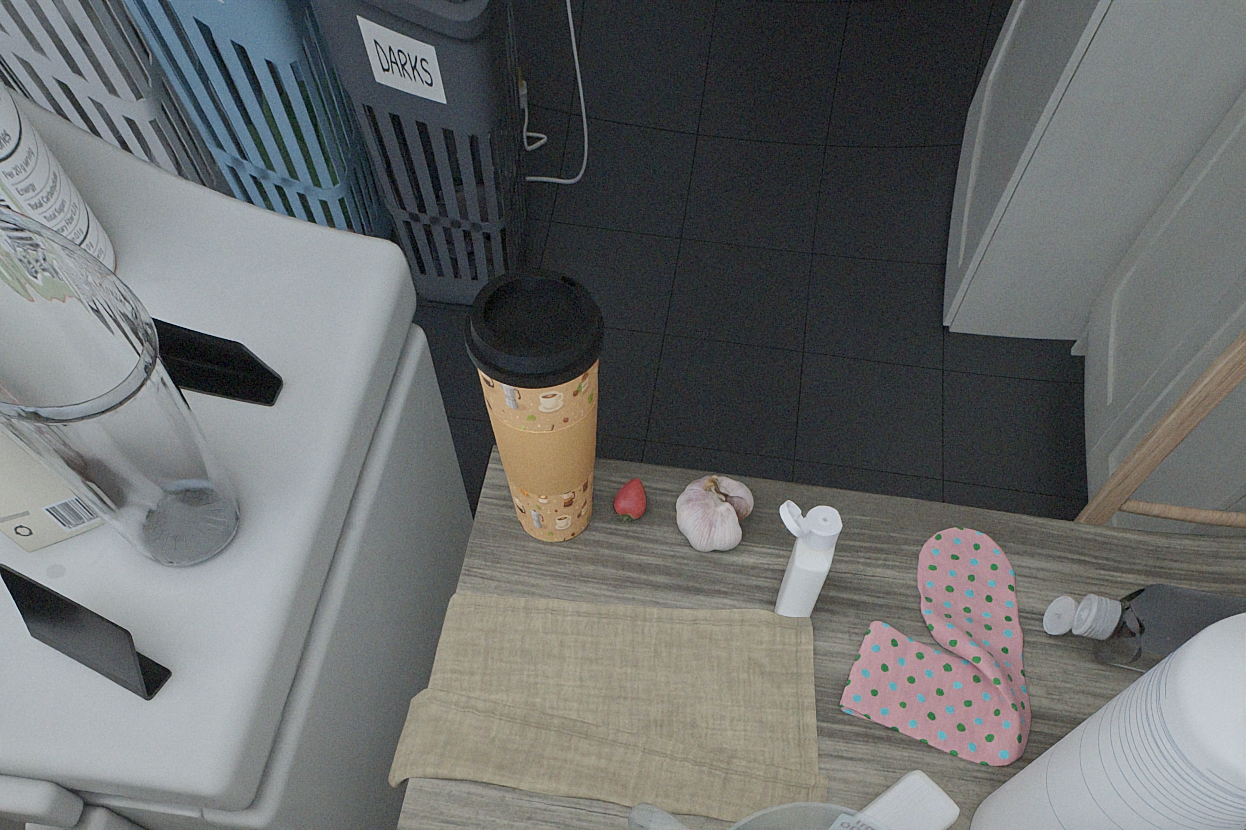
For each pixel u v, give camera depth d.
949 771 0.519
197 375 0.614
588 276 1.904
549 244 1.937
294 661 0.583
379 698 0.762
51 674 0.529
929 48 2.120
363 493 0.674
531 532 0.568
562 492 0.520
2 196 0.591
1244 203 1.427
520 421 0.459
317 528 0.590
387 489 0.710
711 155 2.042
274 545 0.567
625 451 1.725
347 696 0.687
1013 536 0.582
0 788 0.527
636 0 2.164
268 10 1.503
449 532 0.909
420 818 0.501
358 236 0.673
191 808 0.575
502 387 0.438
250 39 1.529
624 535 0.576
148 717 0.520
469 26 1.421
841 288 1.907
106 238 0.643
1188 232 1.532
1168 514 1.009
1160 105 1.561
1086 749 0.373
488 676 0.534
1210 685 0.301
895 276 1.923
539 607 0.552
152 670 0.528
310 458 0.594
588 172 2.017
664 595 0.559
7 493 0.525
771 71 2.116
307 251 0.663
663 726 0.524
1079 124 1.562
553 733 0.520
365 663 0.716
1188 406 0.881
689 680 0.536
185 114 1.776
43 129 0.672
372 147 1.588
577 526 0.564
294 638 0.578
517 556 0.568
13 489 0.525
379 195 1.843
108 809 0.587
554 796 0.507
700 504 0.540
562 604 0.553
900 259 1.940
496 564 0.565
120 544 0.565
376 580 0.715
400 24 1.446
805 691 0.535
